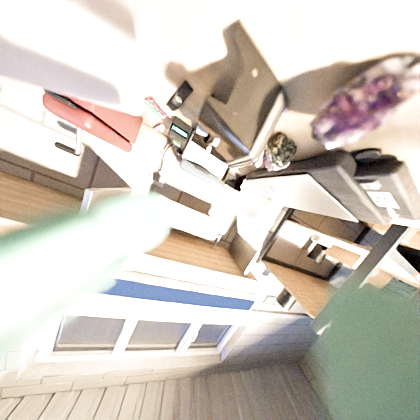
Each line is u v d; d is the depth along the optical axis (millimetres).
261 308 1134
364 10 70
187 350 1196
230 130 127
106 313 670
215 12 100
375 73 83
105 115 281
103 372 896
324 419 1377
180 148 395
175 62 163
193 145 329
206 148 196
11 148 416
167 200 488
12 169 434
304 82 118
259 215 781
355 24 75
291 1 79
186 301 789
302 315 1365
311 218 914
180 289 744
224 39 115
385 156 147
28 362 763
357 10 71
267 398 1346
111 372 913
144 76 217
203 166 353
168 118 337
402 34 71
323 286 980
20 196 353
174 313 847
